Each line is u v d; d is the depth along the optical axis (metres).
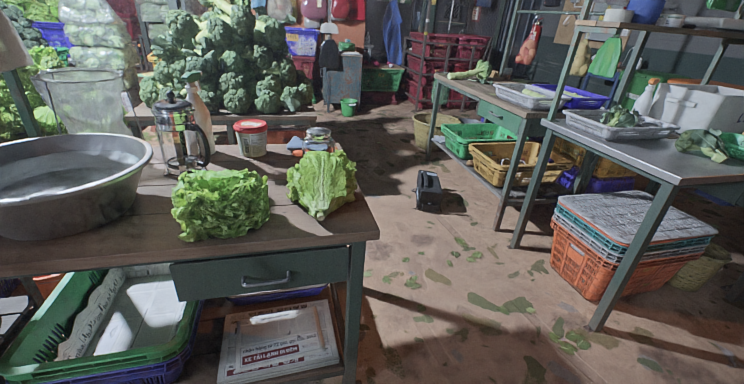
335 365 1.142
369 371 1.279
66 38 3.319
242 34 2.185
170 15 1.984
